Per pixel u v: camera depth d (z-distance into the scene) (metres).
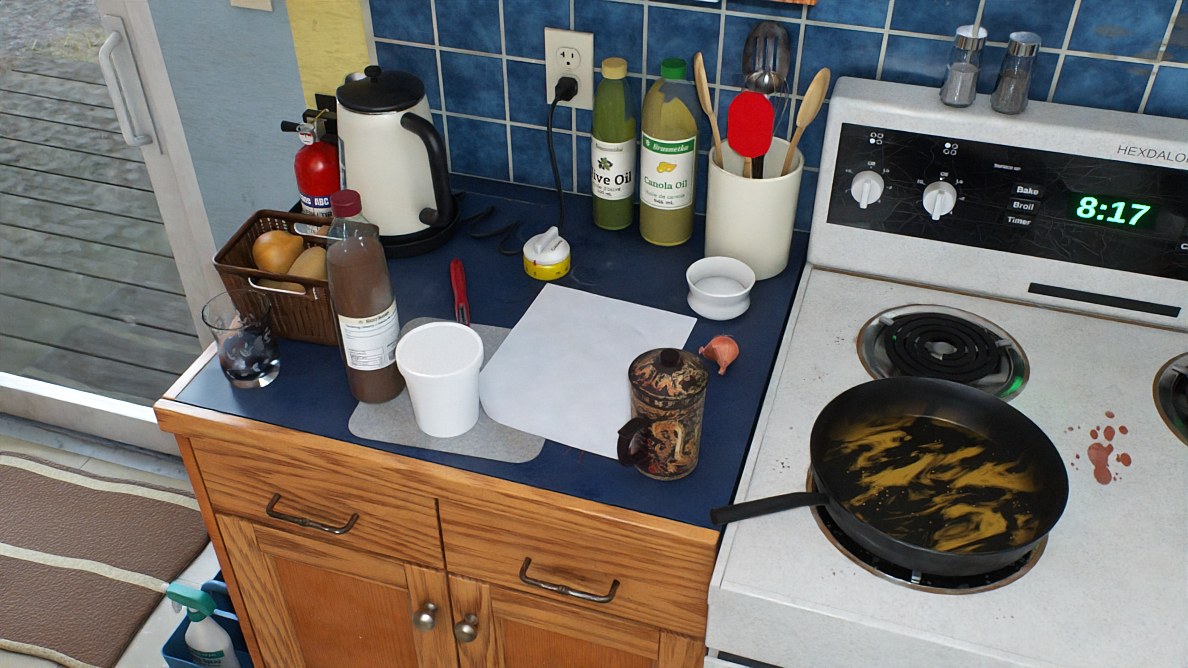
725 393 1.303
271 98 1.738
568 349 1.362
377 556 1.363
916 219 1.408
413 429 1.254
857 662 1.090
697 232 1.573
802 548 1.118
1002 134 1.305
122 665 2.077
